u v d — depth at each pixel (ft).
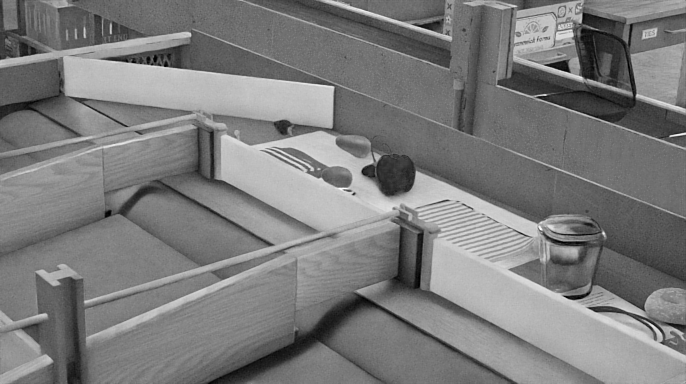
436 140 7.329
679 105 20.110
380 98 11.689
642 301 5.837
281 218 6.690
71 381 4.799
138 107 8.422
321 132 8.044
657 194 9.310
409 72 11.275
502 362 5.300
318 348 5.568
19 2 17.642
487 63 10.449
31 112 8.406
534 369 5.236
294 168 6.557
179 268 6.331
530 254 6.298
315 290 5.615
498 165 6.956
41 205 6.625
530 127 10.213
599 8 14.129
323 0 14.351
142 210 6.936
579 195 6.517
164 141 7.032
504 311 5.448
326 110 8.054
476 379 5.179
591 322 5.043
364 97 7.784
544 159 10.166
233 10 13.357
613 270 6.162
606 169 9.658
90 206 6.838
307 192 6.460
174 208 6.862
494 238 6.444
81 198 6.781
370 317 5.684
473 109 10.687
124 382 5.039
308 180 6.429
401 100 11.451
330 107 8.039
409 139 7.525
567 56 13.935
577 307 5.102
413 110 11.347
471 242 6.379
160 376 5.159
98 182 6.822
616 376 4.997
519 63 12.091
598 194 6.409
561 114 9.908
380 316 5.704
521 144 10.339
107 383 4.981
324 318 5.745
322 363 5.452
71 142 6.646
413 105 11.331
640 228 6.235
